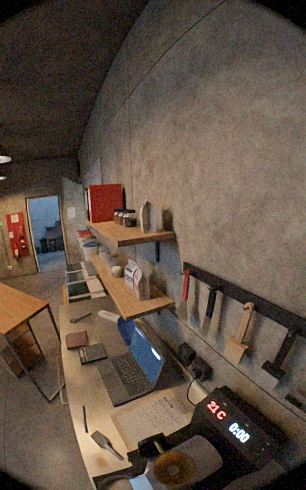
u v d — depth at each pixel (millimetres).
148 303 790
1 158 1860
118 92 1020
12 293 1476
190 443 278
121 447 419
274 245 344
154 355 745
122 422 536
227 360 519
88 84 1341
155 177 782
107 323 1257
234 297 457
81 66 1025
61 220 4554
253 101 291
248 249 415
